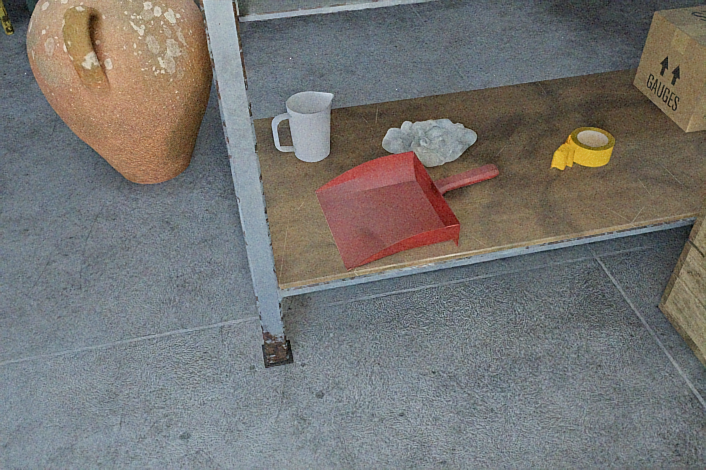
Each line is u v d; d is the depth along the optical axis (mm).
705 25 1330
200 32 1399
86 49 1207
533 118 1409
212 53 758
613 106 1439
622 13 2295
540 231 1129
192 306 1283
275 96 1907
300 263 1083
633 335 1202
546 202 1190
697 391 1107
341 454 1034
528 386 1122
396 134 1342
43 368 1177
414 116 1427
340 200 1206
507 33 2193
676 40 1336
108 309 1282
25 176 1631
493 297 1282
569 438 1046
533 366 1154
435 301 1278
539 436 1049
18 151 1718
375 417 1083
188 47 1358
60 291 1323
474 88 1915
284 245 1118
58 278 1352
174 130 1449
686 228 1423
